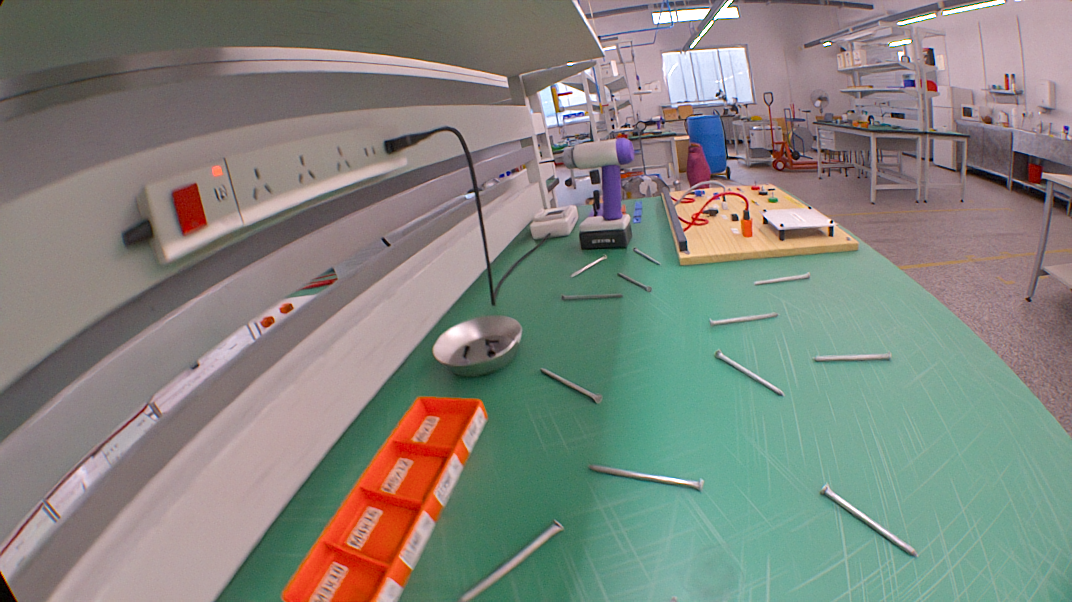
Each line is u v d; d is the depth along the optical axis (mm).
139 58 171
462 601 185
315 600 179
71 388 96
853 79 3440
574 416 342
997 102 2536
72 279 101
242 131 229
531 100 1548
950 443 172
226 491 197
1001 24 1818
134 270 146
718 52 8043
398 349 449
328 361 336
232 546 184
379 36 377
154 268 161
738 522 203
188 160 183
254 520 213
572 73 957
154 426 208
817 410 266
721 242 619
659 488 248
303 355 398
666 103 8856
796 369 320
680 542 203
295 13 231
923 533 130
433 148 530
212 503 182
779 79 7818
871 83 6093
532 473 288
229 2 160
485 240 455
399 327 455
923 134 2469
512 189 1152
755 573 165
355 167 332
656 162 4050
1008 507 99
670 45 8196
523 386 400
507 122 841
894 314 339
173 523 144
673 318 462
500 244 793
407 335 470
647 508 235
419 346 527
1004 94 2329
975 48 2574
